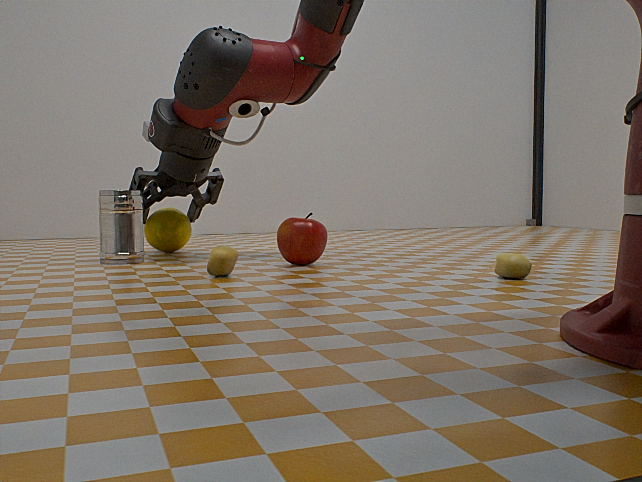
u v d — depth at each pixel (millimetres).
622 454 236
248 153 1489
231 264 738
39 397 305
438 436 254
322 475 220
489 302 559
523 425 266
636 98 394
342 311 520
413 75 1624
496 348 396
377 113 1596
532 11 1736
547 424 267
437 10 1636
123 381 331
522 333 437
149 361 370
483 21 1685
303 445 246
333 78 1550
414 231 1546
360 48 1569
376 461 231
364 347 400
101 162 1378
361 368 353
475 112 1694
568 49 1654
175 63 1419
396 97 1611
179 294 611
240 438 253
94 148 1372
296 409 287
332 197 1568
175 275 751
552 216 1728
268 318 493
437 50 1643
